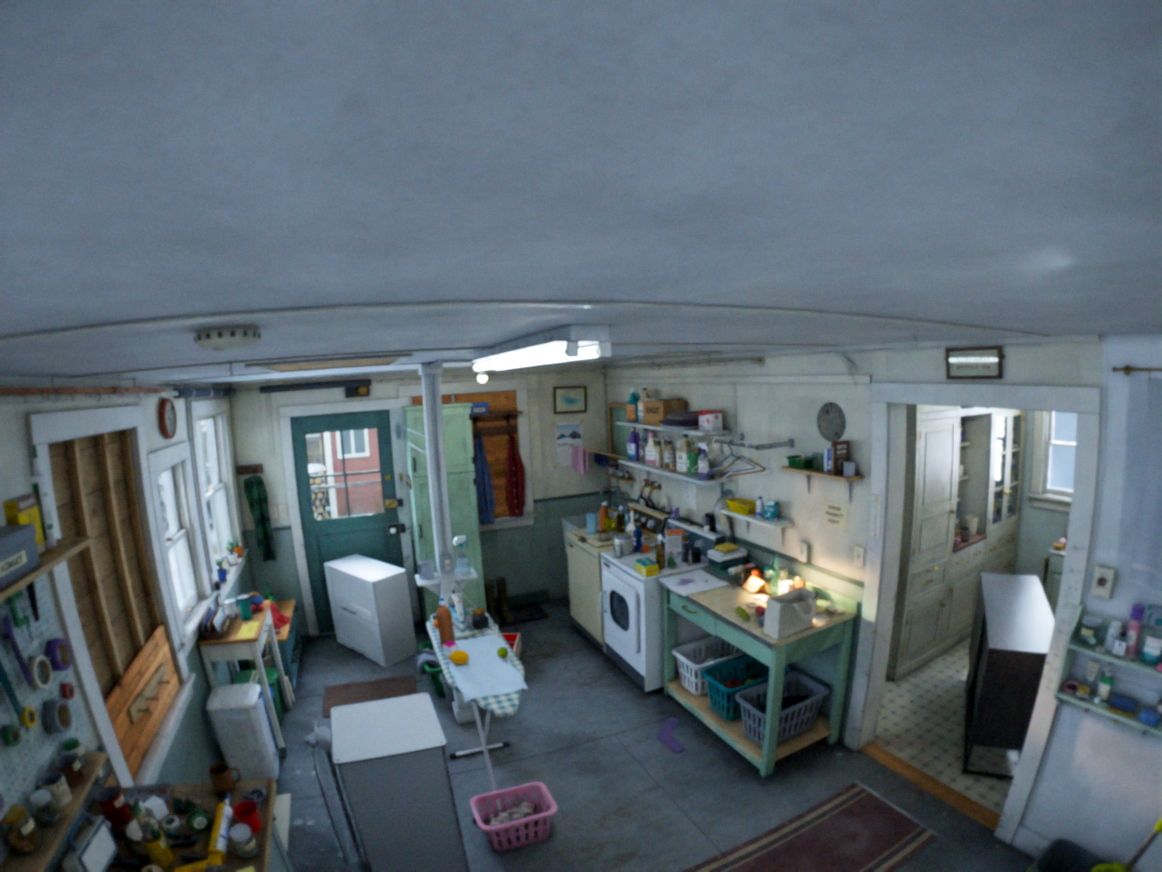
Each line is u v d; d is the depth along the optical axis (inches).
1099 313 39.62
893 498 106.13
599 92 9.45
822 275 29.76
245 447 173.95
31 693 41.20
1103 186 11.27
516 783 111.59
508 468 206.32
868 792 96.29
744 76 8.72
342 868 81.65
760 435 142.27
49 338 27.95
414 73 8.17
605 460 207.85
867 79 8.34
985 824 78.06
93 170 8.76
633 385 204.67
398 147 11.23
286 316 35.04
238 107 8.09
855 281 31.45
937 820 83.23
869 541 109.30
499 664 103.10
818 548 124.75
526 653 177.26
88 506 68.74
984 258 22.53
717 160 13.06
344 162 11.61
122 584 76.51
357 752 73.28
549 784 111.22
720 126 10.99
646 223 19.23
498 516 212.20
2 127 6.03
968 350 84.79
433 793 77.21
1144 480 55.54
